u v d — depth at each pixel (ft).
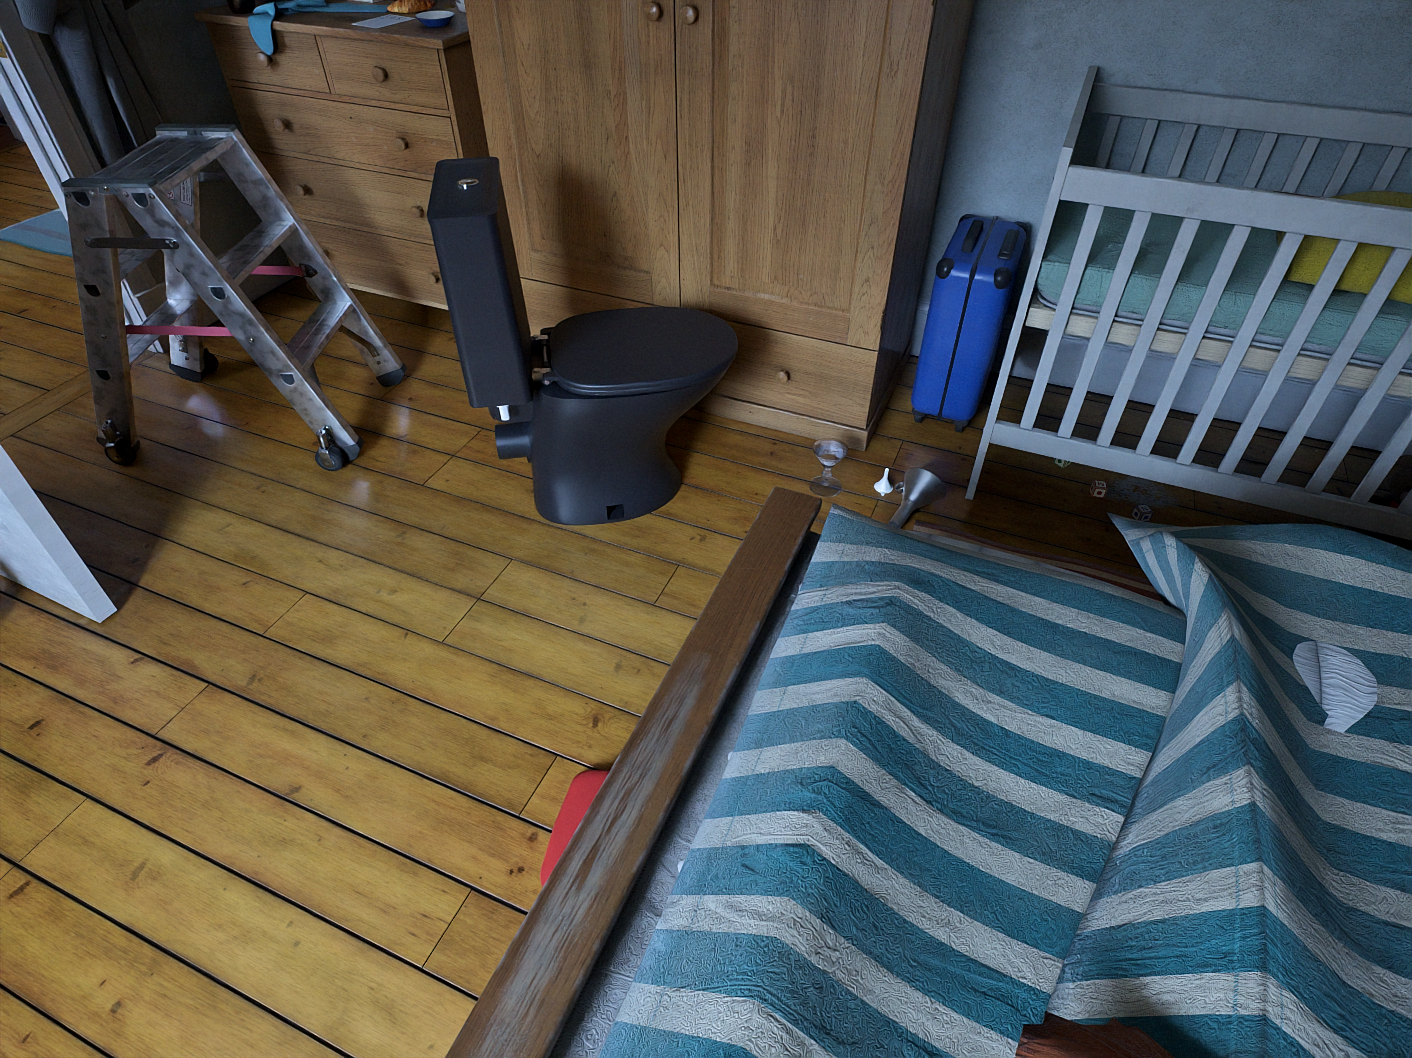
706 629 3.515
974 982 2.548
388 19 7.820
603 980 2.649
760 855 2.652
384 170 8.433
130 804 5.144
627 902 2.829
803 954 2.388
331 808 5.119
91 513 7.174
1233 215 5.165
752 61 6.063
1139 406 8.341
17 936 4.560
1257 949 2.277
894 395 8.500
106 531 7.003
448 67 7.456
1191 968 2.351
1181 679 3.162
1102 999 2.430
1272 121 6.469
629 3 6.170
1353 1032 2.258
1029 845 2.882
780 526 3.995
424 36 7.316
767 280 7.120
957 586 3.590
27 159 13.804
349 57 7.767
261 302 10.038
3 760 5.376
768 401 7.907
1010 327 8.419
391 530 7.003
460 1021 4.243
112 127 7.877
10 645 6.088
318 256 7.711
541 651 6.032
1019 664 3.367
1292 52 6.299
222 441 7.946
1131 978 2.429
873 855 2.677
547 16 6.465
